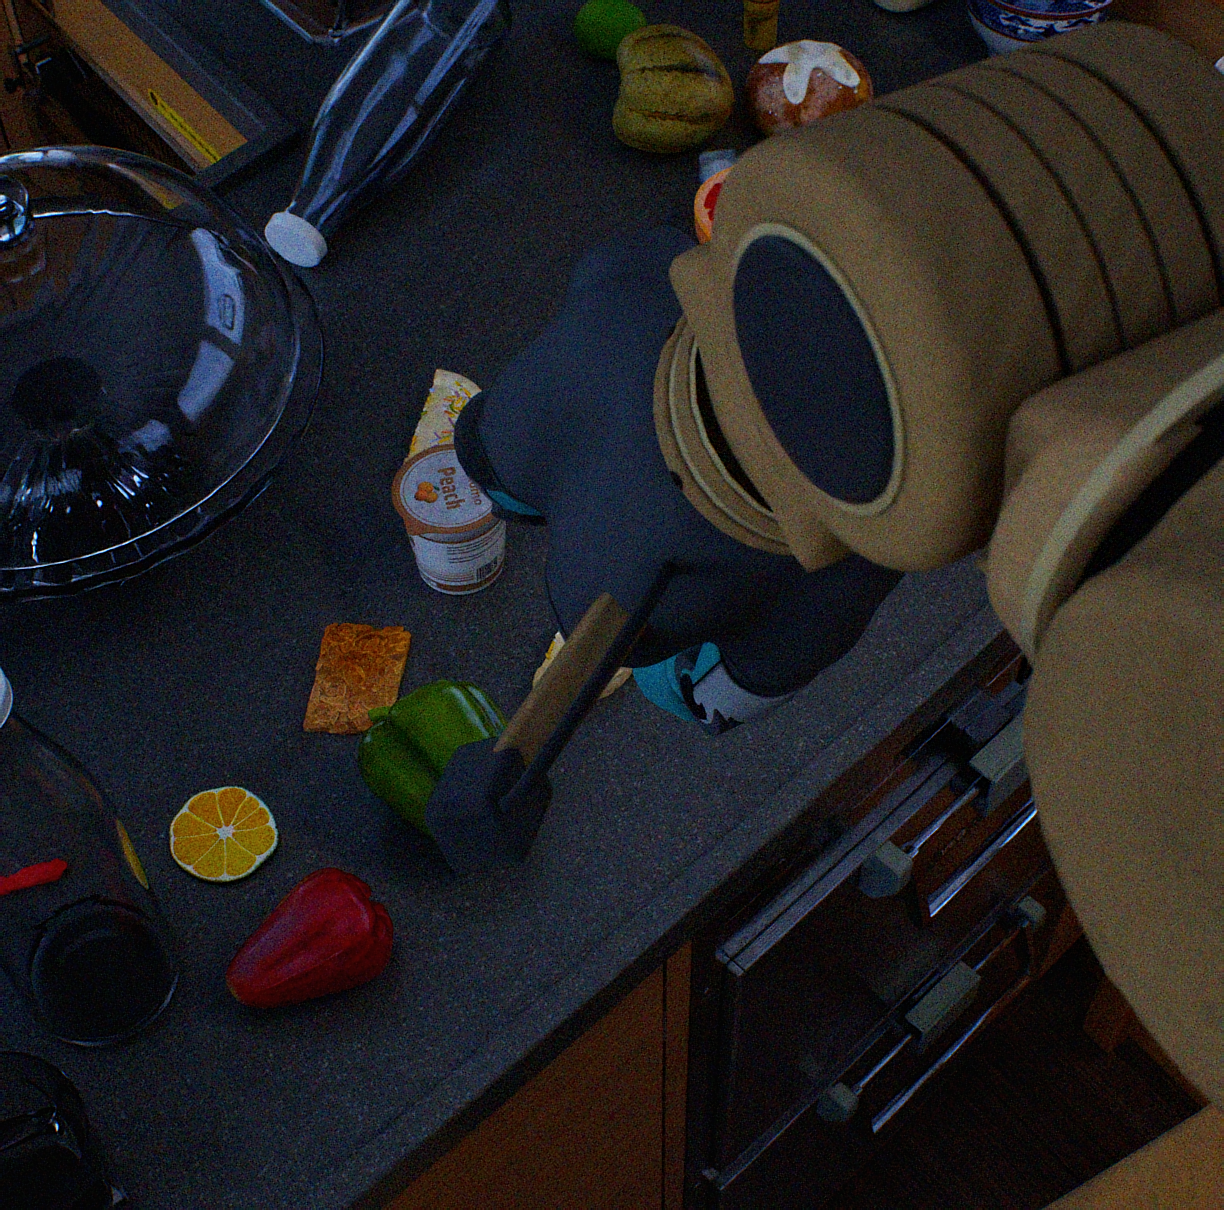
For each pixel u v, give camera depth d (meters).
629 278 0.395
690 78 1.271
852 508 0.283
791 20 1.444
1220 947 0.222
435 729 0.937
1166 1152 0.566
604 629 0.390
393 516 1.134
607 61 1.417
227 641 1.079
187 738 1.037
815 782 0.987
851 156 0.254
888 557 0.281
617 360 0.383
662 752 1.021
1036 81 0.264
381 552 1.117
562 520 0.401
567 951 0.947
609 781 1.010
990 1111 1.832
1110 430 0.235
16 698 1.058
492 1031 0.920
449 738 0.937
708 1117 1.241
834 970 1.211
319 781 1.017
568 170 1.335
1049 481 0.239
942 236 0.246
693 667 0.463
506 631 1.076
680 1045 1.105
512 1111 0.966
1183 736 0.212
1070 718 0.235
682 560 0.381
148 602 1.099
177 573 1.112
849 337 0.257
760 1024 1.160
